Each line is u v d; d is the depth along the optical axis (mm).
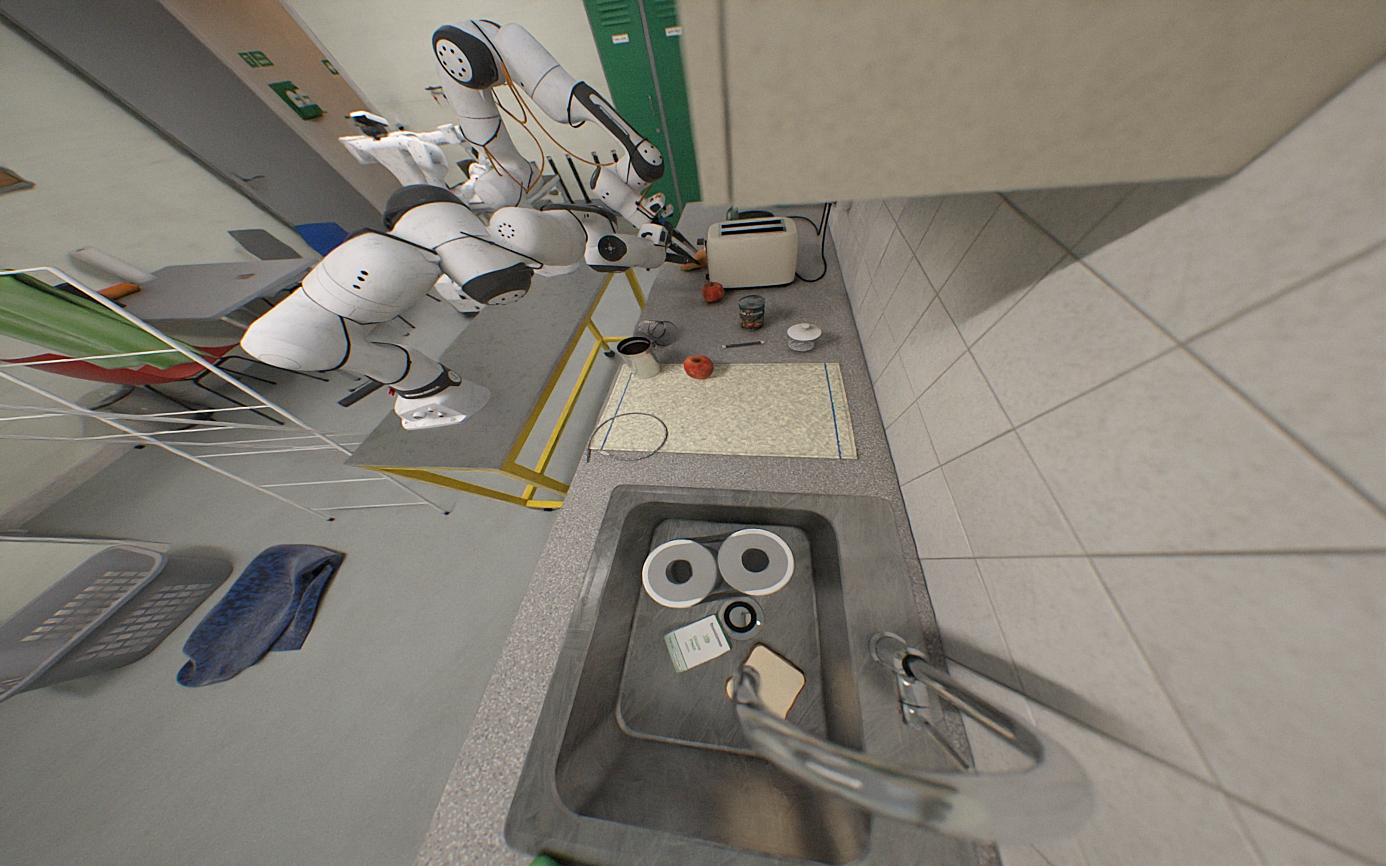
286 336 498
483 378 914
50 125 1790
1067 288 278
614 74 1889
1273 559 163
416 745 1045
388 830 935
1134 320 227
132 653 1246
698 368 729
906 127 171
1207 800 184
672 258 915
